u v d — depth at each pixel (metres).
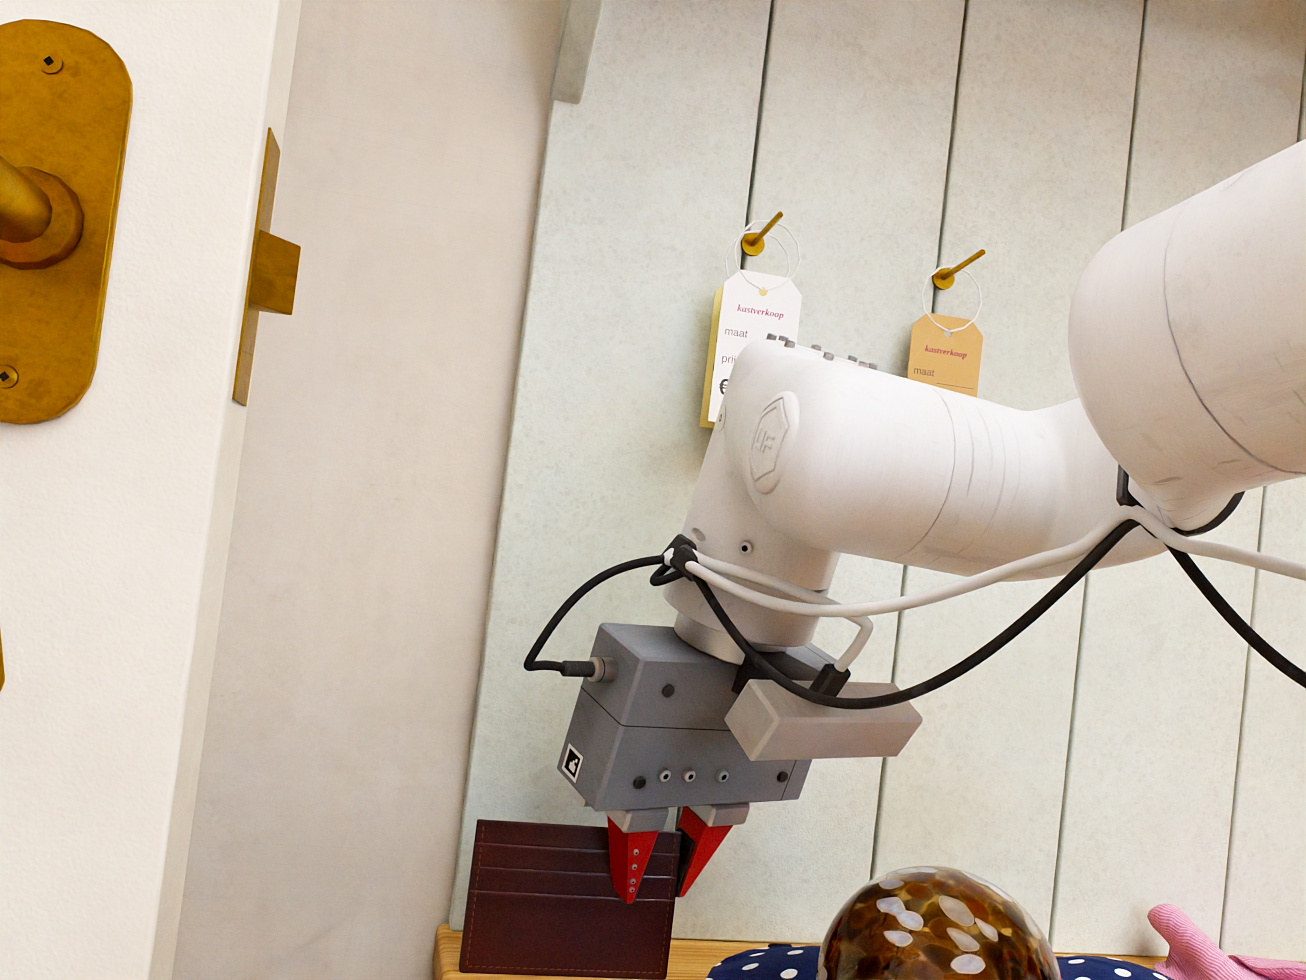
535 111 0.647
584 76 0.623
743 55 0.659
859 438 0.418
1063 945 0.697
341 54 0.624
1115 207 0.712
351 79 0.625
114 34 0.315
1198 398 0.296
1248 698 0.729
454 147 0.637
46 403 0.306
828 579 0.531
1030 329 0.697
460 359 0.636
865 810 0.669
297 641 0.615
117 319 0.313
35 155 0.306
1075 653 0.701
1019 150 0.697
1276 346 0.274
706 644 0.532
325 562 0.619
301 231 0.618
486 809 0.620
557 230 0.633
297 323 0.617
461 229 0.637
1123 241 0.324
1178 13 0.724
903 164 0.680
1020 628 0.390
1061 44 0.705
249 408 0.611
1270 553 0.734
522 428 0.627
